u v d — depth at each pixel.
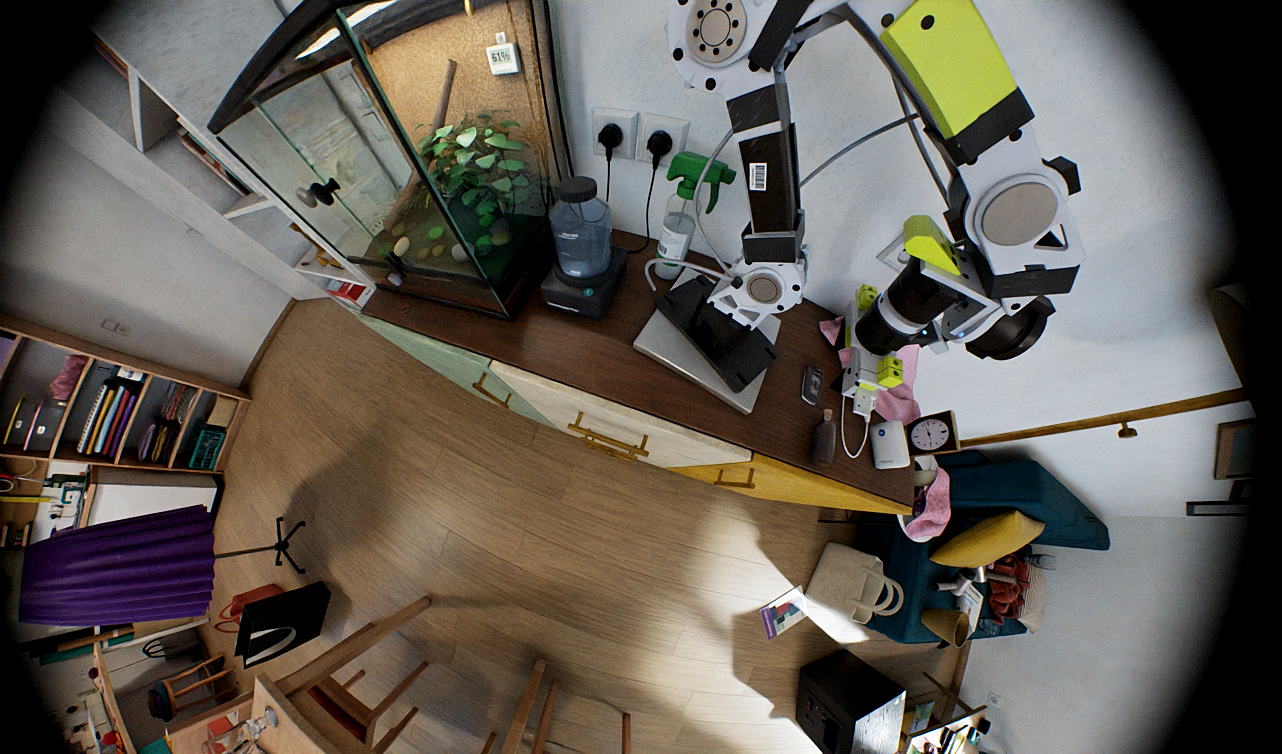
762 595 0.920
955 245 0.104
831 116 0.157
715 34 0.069
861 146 0.168
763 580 0.944
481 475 1.070
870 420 0.360
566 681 0.785
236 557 0.731
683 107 0.220
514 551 0.974
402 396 1.172
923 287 0.119
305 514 0.918
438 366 0.602
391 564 0.901
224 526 0.778
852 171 0.200
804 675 0.723
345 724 0.318
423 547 0.946
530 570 0.952
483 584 0.917
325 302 1.410
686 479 1.092
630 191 0.381
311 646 0.664
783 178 0.131
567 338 0.388
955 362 0.332
